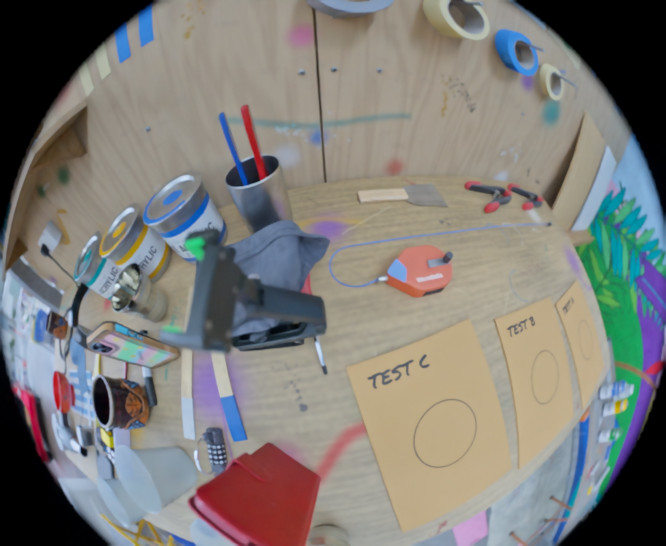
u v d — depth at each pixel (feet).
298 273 0.806
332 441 0.736
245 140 0.955
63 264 0.880
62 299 1.050
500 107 0.798
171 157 0.848
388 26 0.420
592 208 1.546
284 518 0.302
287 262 0.794
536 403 0.688
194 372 0.850
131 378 0.803
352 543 0.480
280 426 0.763
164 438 0.682
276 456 0.629
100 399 0.511
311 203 1.267
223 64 0.496
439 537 1.832
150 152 0.741
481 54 0.448
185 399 0.778
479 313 0.944
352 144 1.144
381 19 0.380
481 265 1.063
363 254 1.098
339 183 1.347
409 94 0.831
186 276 1.076
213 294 0.325
